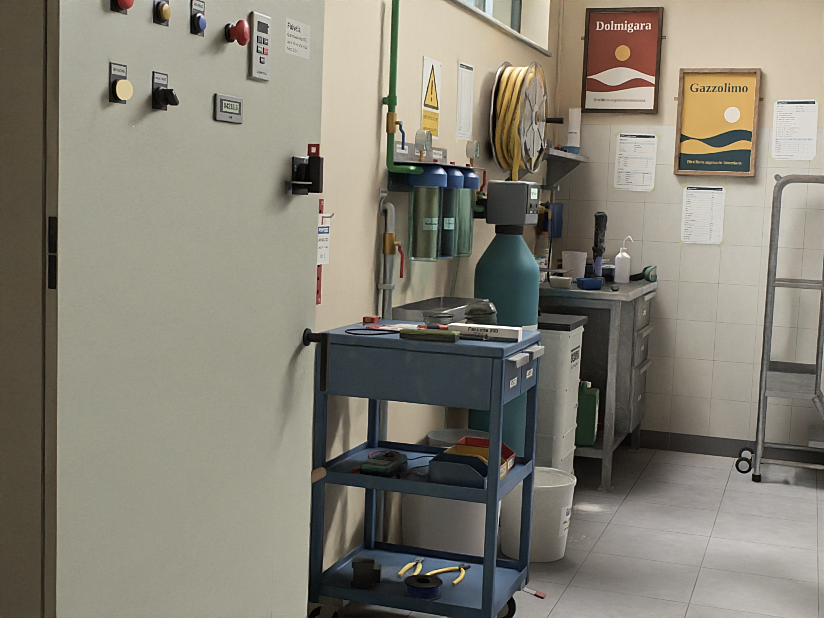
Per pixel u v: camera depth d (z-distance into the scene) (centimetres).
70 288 142.6
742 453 566.2
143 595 163.8
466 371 299.4
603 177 593.0
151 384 162.0
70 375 143.8
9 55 139.4
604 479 507.0
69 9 138.5
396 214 381.2
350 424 355.1
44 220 140.2
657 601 366.9
